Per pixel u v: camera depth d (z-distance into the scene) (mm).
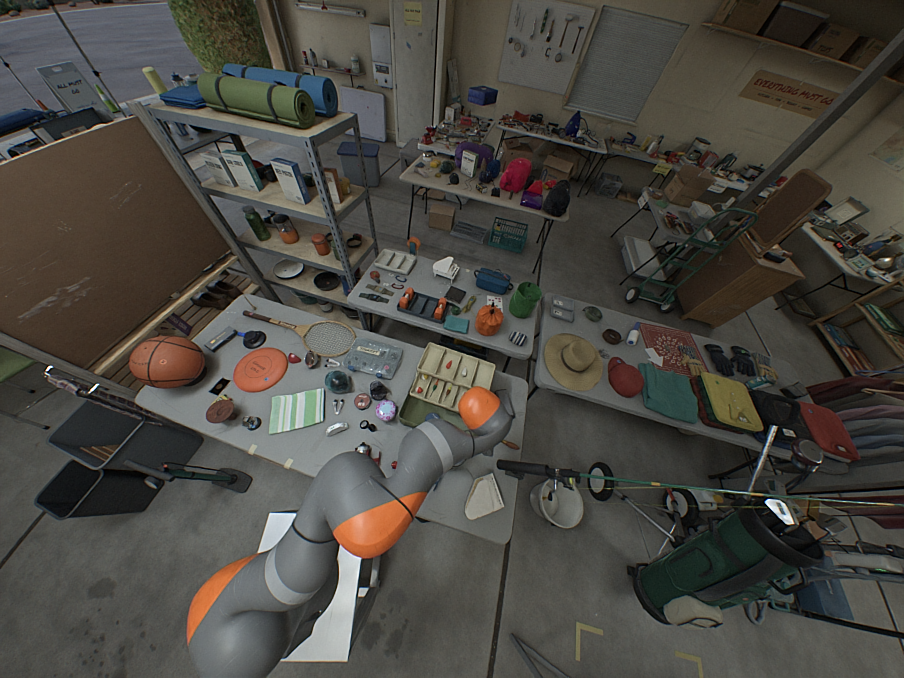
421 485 513
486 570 1405
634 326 1594
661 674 1211
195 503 1417
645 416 1290
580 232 3643
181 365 975
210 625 440
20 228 661
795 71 2985
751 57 3022
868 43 2461
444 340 2292
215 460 1556
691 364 1470
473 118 3635
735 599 948
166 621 1126
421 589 1328
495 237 3083
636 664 1229
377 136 4742
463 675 1156
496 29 3507
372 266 1684
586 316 1626
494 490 943
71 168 727
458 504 968
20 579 1098
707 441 1997
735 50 3022
